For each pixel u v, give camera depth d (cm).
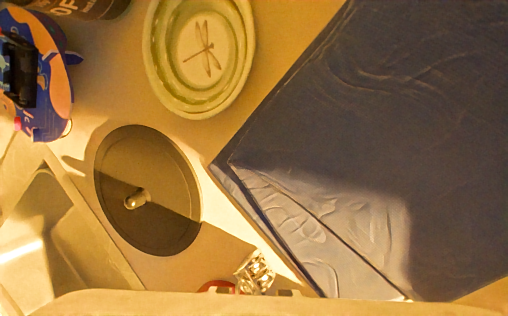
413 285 21.9
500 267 18.8
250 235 28.0
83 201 37.8
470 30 13.7
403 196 19.8
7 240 61.4
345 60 16.9
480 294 20.8
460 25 13.7
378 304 13.0
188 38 22.4
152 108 27.4
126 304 13.3
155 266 36.5
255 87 22.3
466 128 16.6
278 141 21.7
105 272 68.2
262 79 21.9
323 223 23.2
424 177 18.8
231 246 29.6
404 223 20.4
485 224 18.3
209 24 21.3
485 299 20.8
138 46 25.6
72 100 27.4
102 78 28.8
